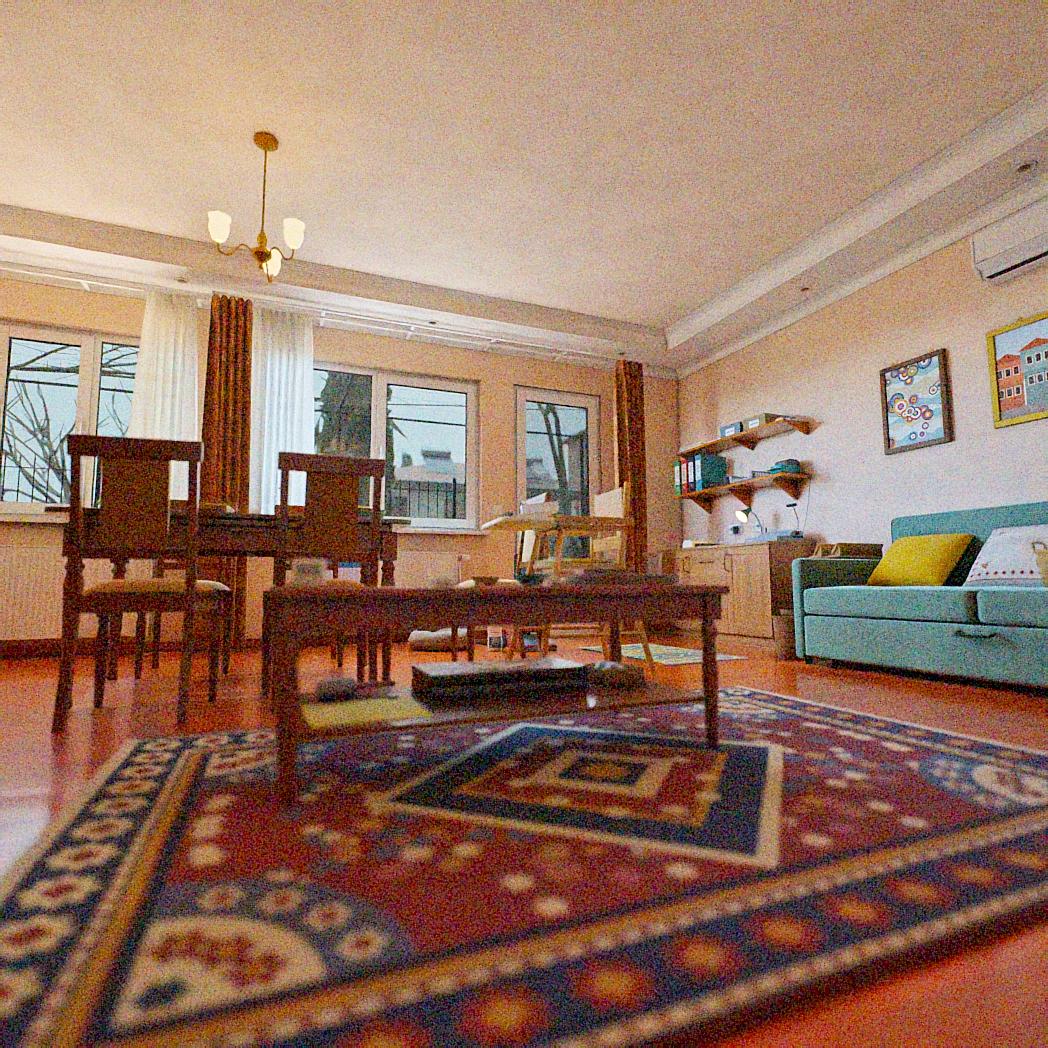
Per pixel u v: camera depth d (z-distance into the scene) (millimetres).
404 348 5055
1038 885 897
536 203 3643
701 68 2692
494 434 5298
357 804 1253
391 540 2771
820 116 2972
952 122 3015
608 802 1258
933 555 3232
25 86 2773
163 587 2100
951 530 3369
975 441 3499
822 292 4448
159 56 2619
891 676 2960
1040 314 3197
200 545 2490
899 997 674
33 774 1482
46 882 920
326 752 1641
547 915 831
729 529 5299
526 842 1065
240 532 2553
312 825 1145
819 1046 603
